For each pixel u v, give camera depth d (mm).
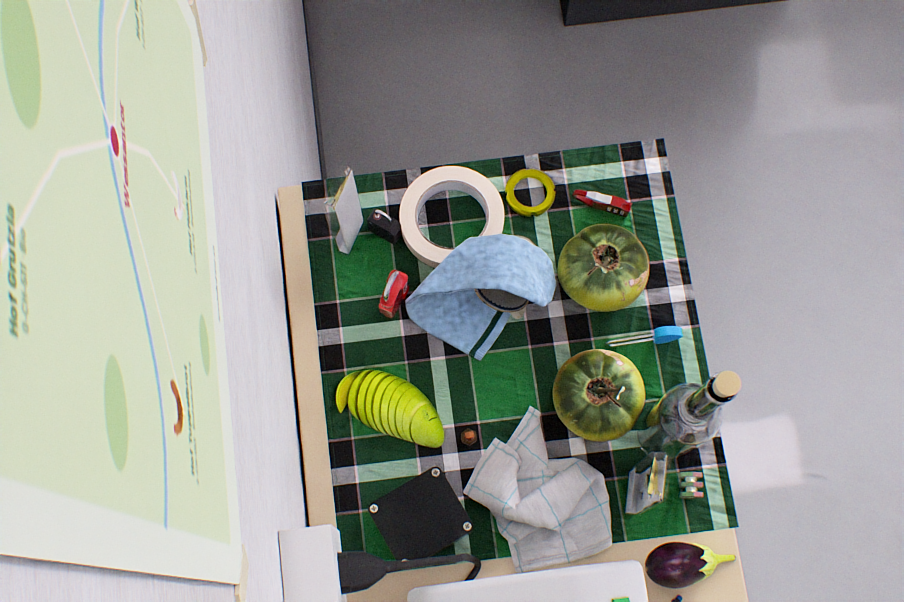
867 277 2187
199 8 922
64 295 457
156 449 578
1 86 413
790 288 2182
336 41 2325
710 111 2279
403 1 2348
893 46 2313
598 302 1208
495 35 2326
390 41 2324
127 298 557
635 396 1172
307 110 2006
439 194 1296
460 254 1215
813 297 2177
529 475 1204
